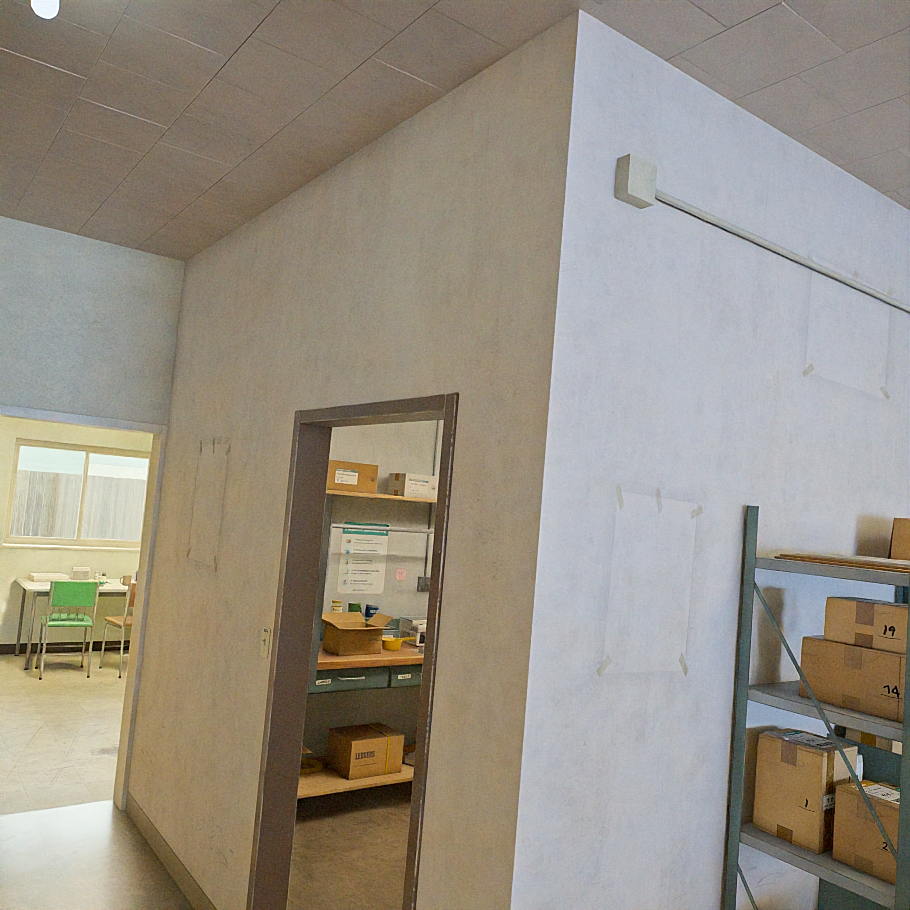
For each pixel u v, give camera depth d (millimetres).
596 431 1993
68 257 4141
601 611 2000
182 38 2245
